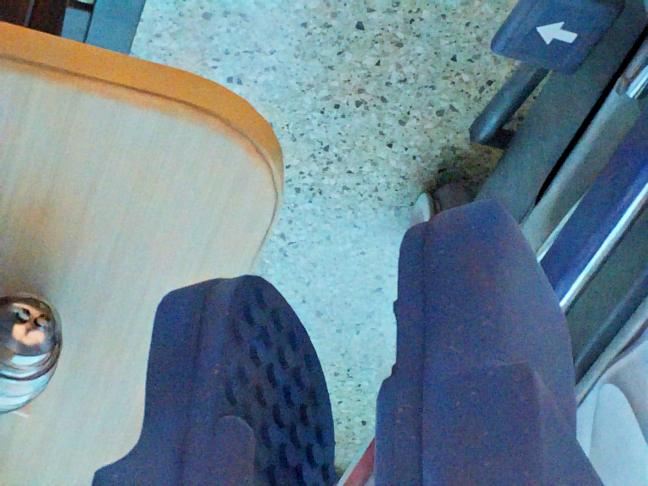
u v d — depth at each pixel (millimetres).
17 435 640
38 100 496
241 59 1542
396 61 1537
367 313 1840
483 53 1526
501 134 1402
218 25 1510
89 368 604
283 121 1605
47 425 634
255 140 512
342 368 1924
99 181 523
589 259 951
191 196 527
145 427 161
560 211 1293
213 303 169
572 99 1270
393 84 1561
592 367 1053
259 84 1567
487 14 1488
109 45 1432
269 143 520
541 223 1296
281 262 1775
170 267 556
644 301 999
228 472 152
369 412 1993
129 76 498
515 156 1374
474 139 1401
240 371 165
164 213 534
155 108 497
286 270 1785
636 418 969
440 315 152
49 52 493
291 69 1550
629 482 958
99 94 494
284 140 1626
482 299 152
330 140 1624
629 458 964
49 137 508
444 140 1618
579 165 1256
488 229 158
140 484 154
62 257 554
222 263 553
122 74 497
